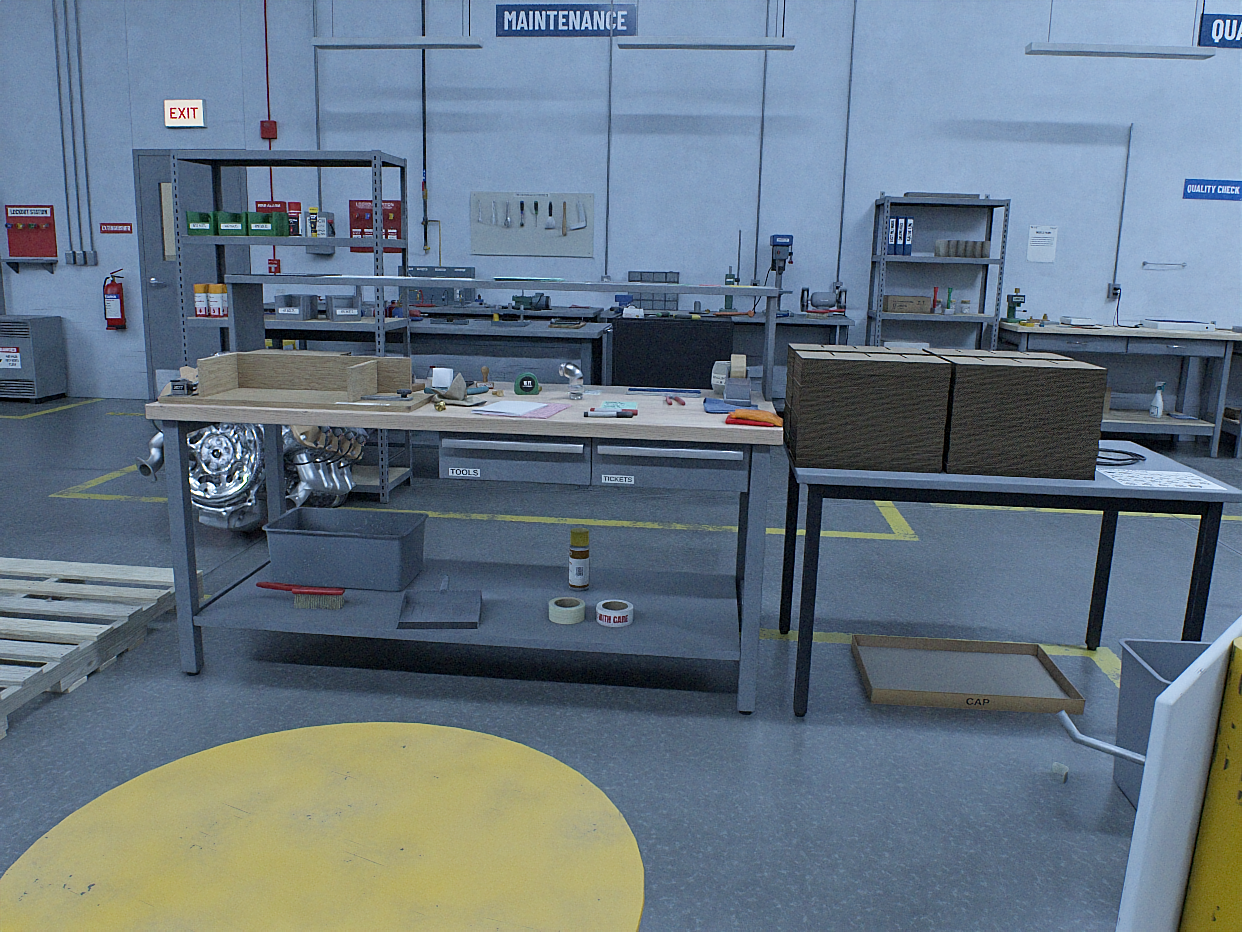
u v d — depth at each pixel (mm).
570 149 7574
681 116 7441
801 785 2440
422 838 1426
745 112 7389
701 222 7593
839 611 3673
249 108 7748
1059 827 2268
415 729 1756
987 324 7539
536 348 7928
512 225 7725
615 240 7686
